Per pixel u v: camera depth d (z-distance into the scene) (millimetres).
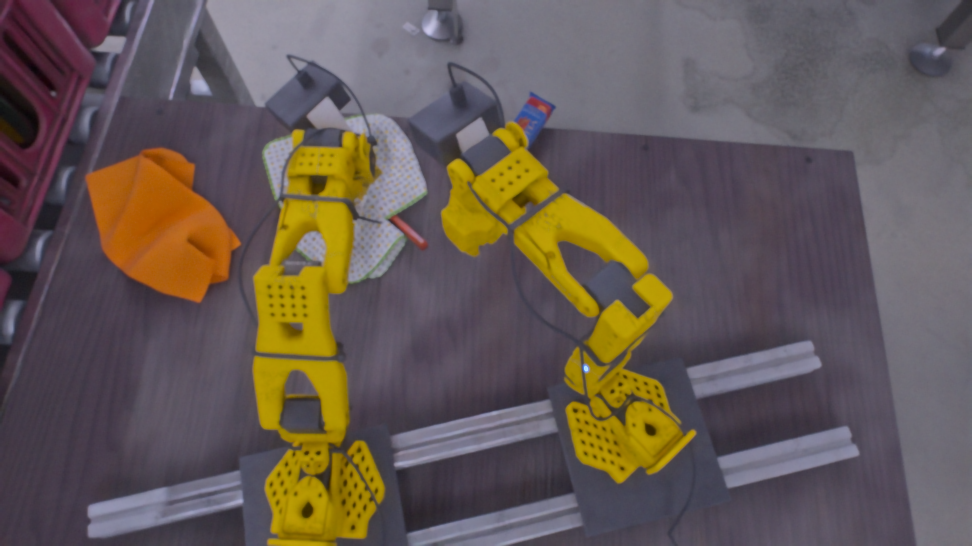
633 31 1742
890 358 1411
